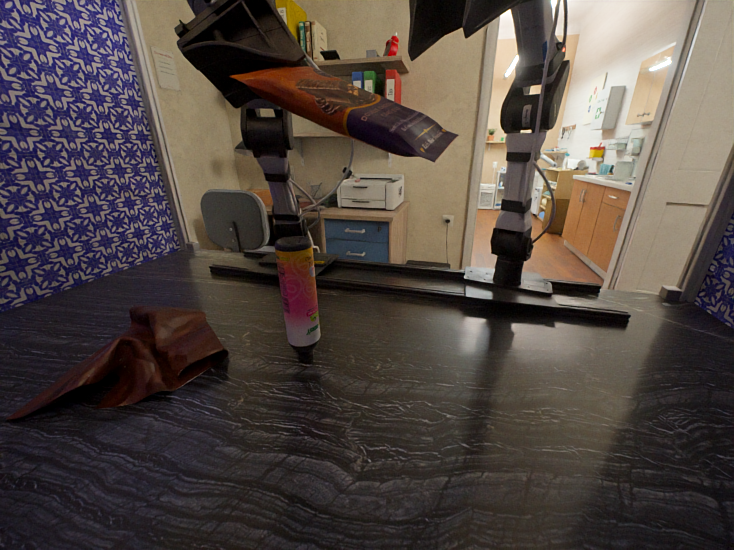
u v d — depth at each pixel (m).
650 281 1.892
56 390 0.394
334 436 0.364
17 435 0.359
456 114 1.875
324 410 0.400
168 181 0.958
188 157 1.943
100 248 0.810
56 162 0.702
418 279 0.816
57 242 0.719
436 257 2.247
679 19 2.596
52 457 0.334
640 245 1.842
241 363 0.488
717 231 0.636
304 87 0.246
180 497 0.297
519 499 0.297
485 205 5.974
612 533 0.270
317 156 2.185
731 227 0.615
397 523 0.278
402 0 1.728
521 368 0.480
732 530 0.271
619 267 1.975
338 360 0.497
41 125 0.670
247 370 0.473
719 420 0.385
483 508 0.290
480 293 0.677
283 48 0.277
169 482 0.311
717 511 0.285
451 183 2.031
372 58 1.630
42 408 0.385
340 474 0.320
